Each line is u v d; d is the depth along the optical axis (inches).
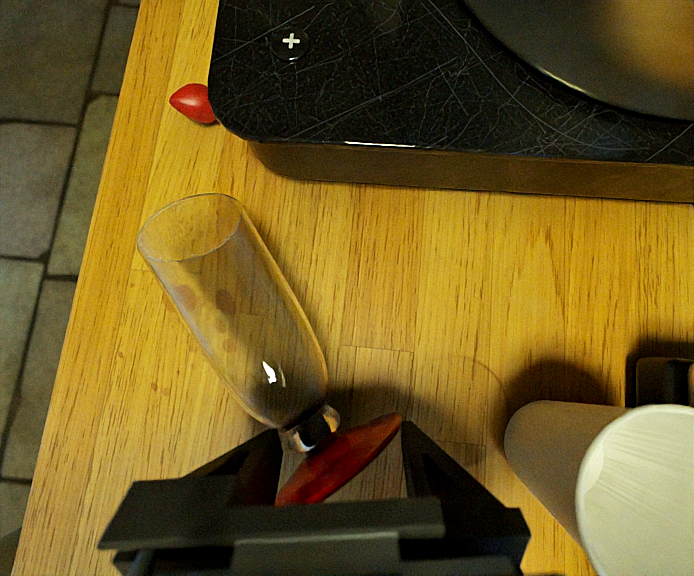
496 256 8.10
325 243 8.16
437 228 8.21
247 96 6.05
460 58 6.17
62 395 7.62
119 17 49.38
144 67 8.90
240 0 6.36
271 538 3.20
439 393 7.62
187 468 7.38
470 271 8.05
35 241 44.16
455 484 4.47
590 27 4.96
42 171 45.67
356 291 7.98
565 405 6.38
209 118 8.15
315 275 8.04
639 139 5.92
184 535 3.22
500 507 4.12
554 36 5.35
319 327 7.85
